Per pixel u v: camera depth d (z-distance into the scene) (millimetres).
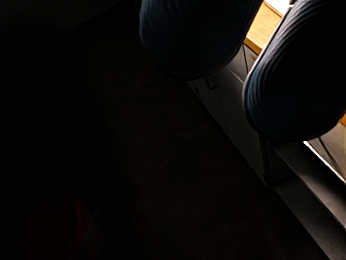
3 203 1411
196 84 1572
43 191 1797
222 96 1172
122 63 2390
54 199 1389
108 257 1403
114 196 1609
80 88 2359
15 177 1622
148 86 2103
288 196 1206
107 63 2461
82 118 2115
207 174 1511
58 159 1930
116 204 1573
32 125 2245
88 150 1894
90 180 1733
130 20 2801
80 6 2760
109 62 2461
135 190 1590
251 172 1441
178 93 1958
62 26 2813
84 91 2315
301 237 1195
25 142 2151
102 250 1435
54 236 1290
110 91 2208
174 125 1793
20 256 1239
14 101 2345
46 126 2191
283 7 681
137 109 1988
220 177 1478
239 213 1335
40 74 2705
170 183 1548
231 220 1327
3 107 2063
